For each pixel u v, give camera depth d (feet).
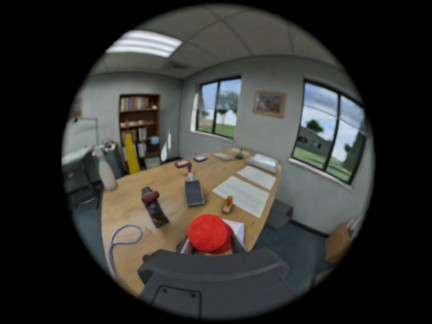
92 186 2.216
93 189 2.246
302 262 1.519
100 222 1.668
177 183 1.667
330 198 2.131
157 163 6.855
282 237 2.977
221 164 2.665
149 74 4.090
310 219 2.847
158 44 1.599
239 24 0.925
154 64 3.186
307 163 3.095
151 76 4.299
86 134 2.062
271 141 3.704
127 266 0.269
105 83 1.866
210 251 0.251
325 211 2.281
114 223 0.594
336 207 1.845
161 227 0.846
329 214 2.097
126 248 0.433
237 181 1.977
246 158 3.380
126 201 0.978
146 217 0.894
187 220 1.028
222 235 0.295
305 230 2.986
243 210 1.282
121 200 0.950
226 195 1.554
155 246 0.615
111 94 2.679
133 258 0.383
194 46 2.314
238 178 2.096
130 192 1.162
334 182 1.997
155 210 0.827
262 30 0.959
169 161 8.714
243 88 3.750
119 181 1.282
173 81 5.836
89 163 2.659
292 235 2.946
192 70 4.855
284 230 3.310
